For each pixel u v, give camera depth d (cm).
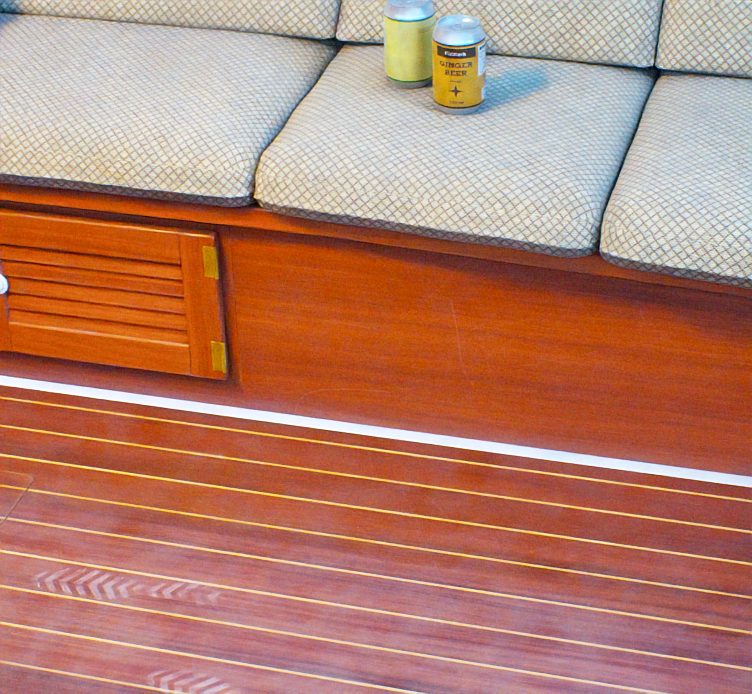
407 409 264.1
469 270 250.2
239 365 267.9
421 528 247.8
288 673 225.6
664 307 245.3
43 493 256.3
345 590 237.9
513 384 257.4
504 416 260.5
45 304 270.0
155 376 272.8
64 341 271.8
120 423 269.4
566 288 247.7
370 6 271.1
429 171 241.3
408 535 246.7
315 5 273.6
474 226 238.3
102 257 263.4
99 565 243.3
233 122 253.2
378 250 252.3
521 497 252.8
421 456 261.0
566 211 234.7
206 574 241.2
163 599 237.4
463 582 238.6
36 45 274.5
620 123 252.3
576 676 223.8
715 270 228.7
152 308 265.1
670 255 230.4
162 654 228.9
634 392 253.0
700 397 250.7
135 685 224.5
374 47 271.7
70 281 266.5
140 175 250.3
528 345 253.7
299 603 236.1
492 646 228.5
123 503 254.0
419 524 248.6
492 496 253.1
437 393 261.5
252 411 271.1
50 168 253.8
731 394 249.2
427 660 226.8
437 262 250.9
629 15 263.2
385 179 241.9
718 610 232.8
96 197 256.8
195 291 261.3
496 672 224.7
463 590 237.3
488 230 237.8
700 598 234.7
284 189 245.4
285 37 274.7
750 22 258.6
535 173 238.8
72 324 270.5
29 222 262.8
